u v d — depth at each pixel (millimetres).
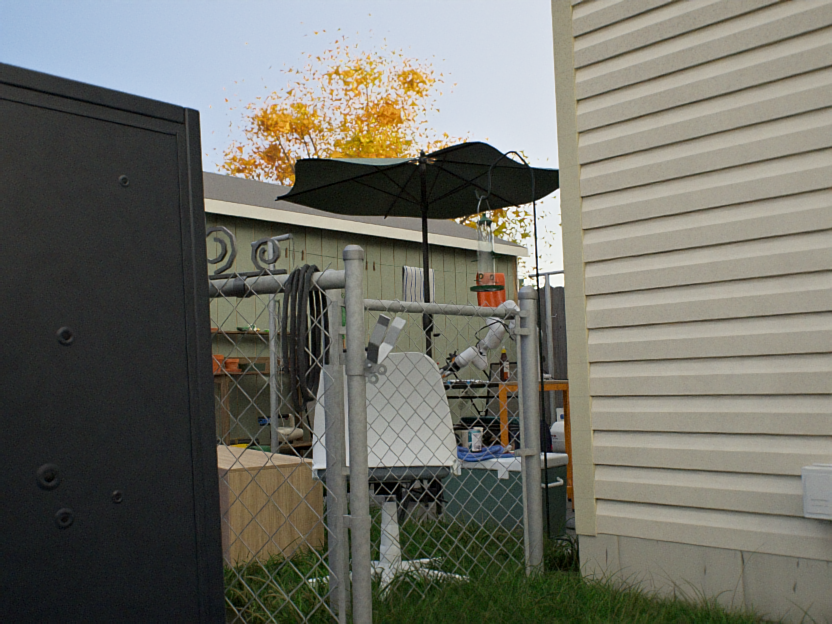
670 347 2585
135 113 1337
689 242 2554
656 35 2658
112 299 1261
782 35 2381
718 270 2487
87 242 1246
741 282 2449
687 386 2542
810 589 2275
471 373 9593
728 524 2441
